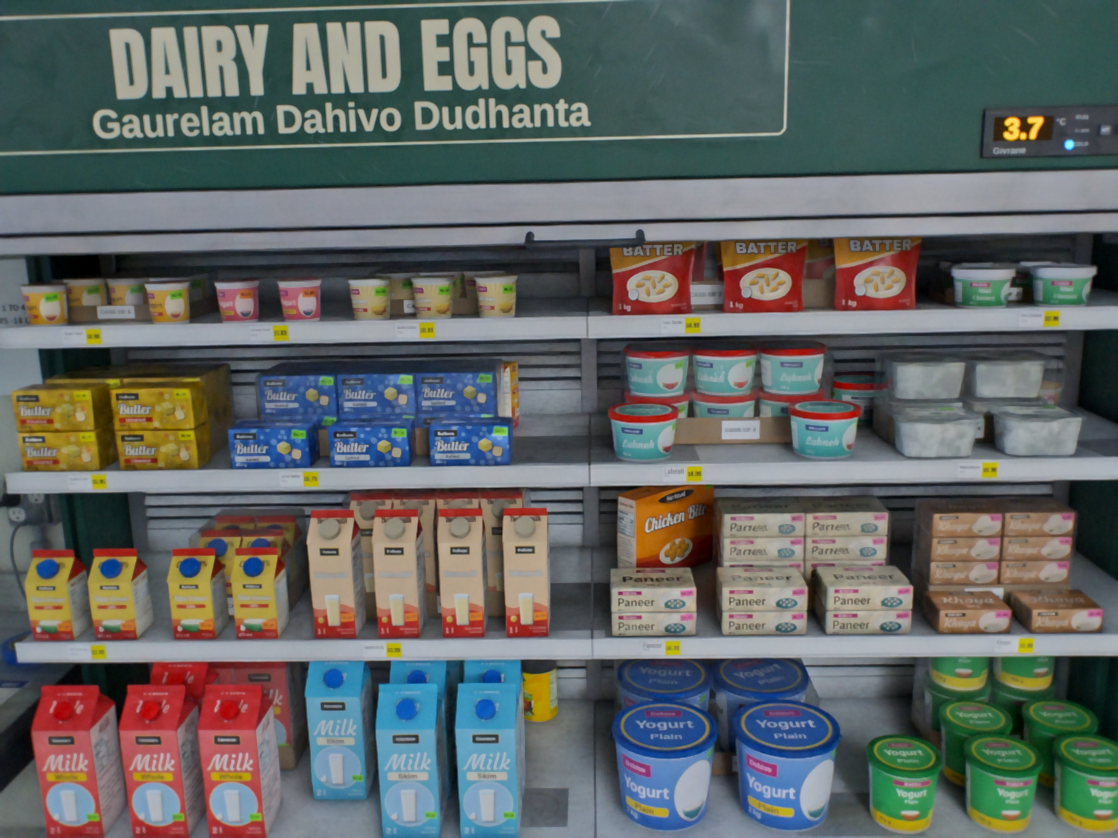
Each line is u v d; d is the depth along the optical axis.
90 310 1.642
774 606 1.552
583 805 1.695
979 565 1.623
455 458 1.558
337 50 1.234
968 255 1.841
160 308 1.566
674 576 1.598
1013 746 1.633
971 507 1.632
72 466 1.580
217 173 1.272
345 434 1.555
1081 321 1.507
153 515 1.996
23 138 1.270
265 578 1.575
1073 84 1.217
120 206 1.289
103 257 1.881
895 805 1.592
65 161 1.275
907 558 1.874
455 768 1.814
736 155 1.248
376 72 1.239
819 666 2.044
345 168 1.266
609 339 1.909
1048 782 1.711
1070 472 1.518
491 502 1.646
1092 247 1.822
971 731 1.681
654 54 1.224
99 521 1.872
